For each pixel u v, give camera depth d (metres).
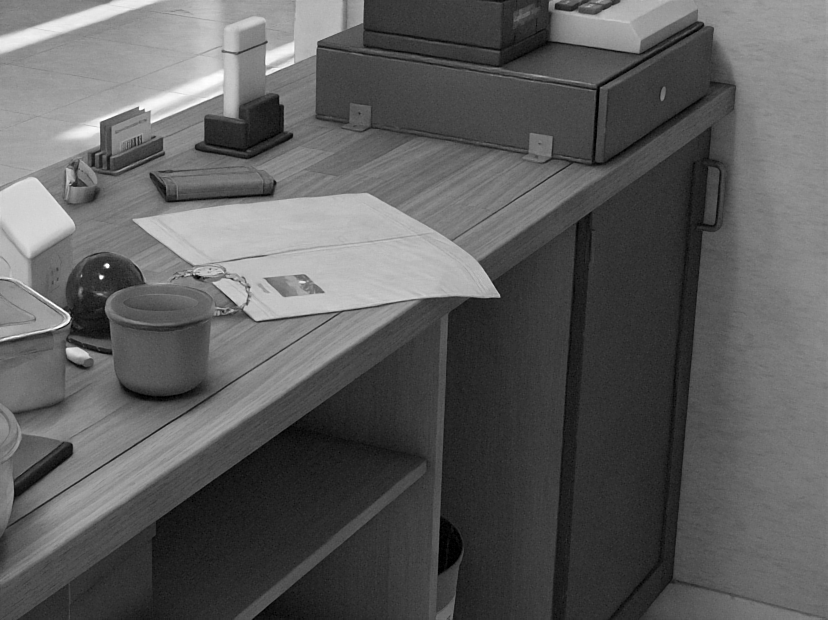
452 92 2.696
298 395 1.956
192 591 2.105
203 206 2.433
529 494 2.849
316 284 2.193
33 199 2.065
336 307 2.131
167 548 2.190
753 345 3.165
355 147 2.679
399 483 2.360
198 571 2.145
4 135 5.910
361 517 2.284
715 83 3.047
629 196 2.800
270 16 7.404
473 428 2.857
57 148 5.809
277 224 2.372
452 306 2.248
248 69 2.628
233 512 2.273
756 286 3.133
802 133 3.027
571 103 2.625
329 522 2.259
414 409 2.407
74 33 7.070
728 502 3.266
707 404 3.230
